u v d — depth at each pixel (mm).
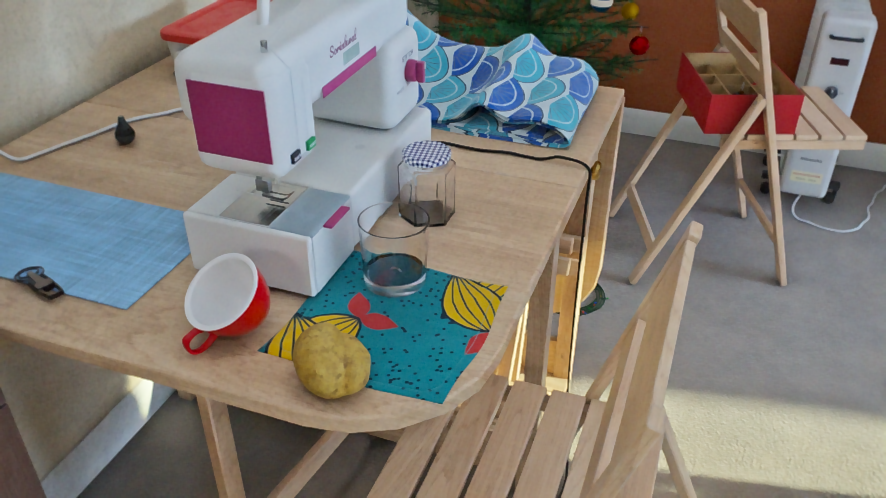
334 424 809
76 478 1635
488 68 1457
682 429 1806
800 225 2523
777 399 1885
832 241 2447
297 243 917
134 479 1686
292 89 861
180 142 1311
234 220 948
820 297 2213
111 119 1383
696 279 2283
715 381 1935
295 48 872
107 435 1701
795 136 2043
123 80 1557
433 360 872
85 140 1316
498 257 1037
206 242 969
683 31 2819
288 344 894
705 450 1755
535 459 1151
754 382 1933
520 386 1276
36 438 1528
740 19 1997
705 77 2189
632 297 2212
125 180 1205
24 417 1488
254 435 1789
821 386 1922
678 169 2830
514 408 1235
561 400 1250
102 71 1500
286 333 910
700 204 2630
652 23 2842
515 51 1417
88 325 923
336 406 816
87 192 1171
